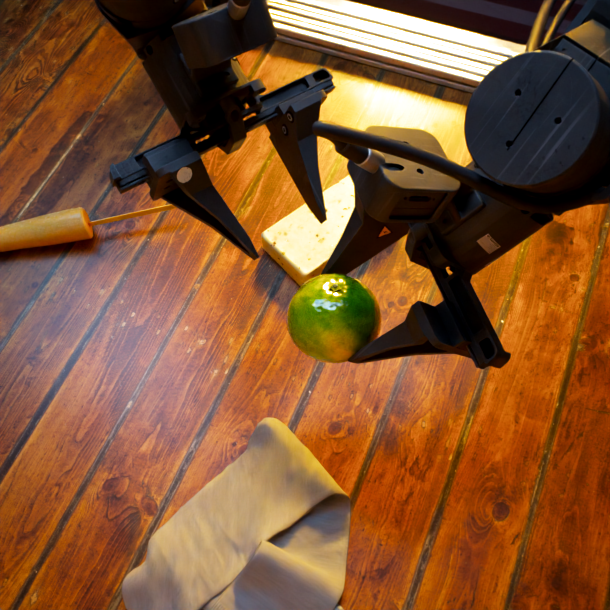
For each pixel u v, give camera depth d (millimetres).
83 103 803
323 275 482
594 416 608
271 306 669
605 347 639
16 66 835
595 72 337
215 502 577
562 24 2041
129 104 800
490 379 627
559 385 623
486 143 334
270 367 638
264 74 818
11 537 572
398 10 2088
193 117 440
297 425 611
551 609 536
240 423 613
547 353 638
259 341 651
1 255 705
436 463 592
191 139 450
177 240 708
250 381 632
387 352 462
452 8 2086
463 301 421
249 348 648
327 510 573
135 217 723
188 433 610
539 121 320
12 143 776
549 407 613
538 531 563
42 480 594
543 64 318
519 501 575
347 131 323
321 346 458
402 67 806
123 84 816
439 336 399
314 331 456
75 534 571
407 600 541
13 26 869
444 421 610
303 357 642
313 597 529
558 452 594
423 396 621
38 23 870
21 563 562
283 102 475
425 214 373
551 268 681
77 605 545
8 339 659
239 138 463
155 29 439
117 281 687
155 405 623
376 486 584
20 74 828
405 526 568
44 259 701
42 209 731
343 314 454
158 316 667
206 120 461
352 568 553
